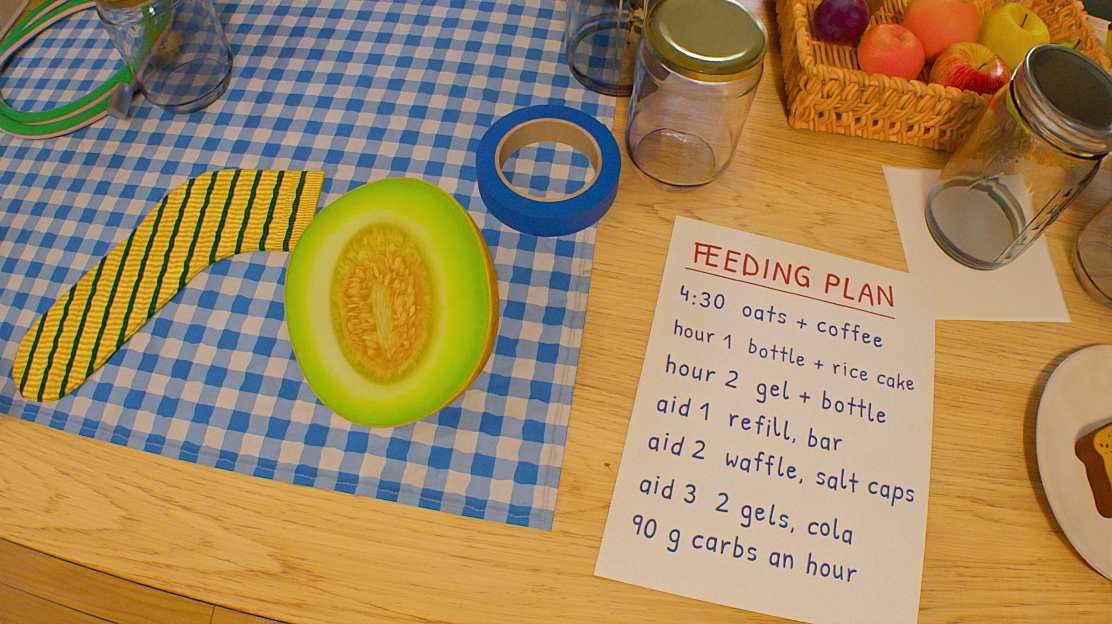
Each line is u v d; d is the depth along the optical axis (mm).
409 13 670
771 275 550
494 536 455
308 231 470
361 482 466
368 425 449
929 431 496
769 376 511
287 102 614
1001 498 475
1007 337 535
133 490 454
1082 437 484
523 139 589
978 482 480
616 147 568
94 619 1069
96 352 493
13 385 482
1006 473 483
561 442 485
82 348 494
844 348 524
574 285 540
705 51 463
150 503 451
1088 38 602
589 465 479
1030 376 520
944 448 491
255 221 550
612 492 471
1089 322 545
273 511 455
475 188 576
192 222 548
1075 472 477
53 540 433
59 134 586
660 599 440
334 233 464
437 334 437
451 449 479
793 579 447
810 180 596
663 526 461
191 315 516
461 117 610
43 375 483
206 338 508
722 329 527
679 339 522
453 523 458
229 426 479
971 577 449
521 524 458
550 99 623
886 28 616
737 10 484
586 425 492
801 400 504
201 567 435
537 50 651
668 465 479
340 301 461
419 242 444
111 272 525
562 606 437
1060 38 646
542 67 641
